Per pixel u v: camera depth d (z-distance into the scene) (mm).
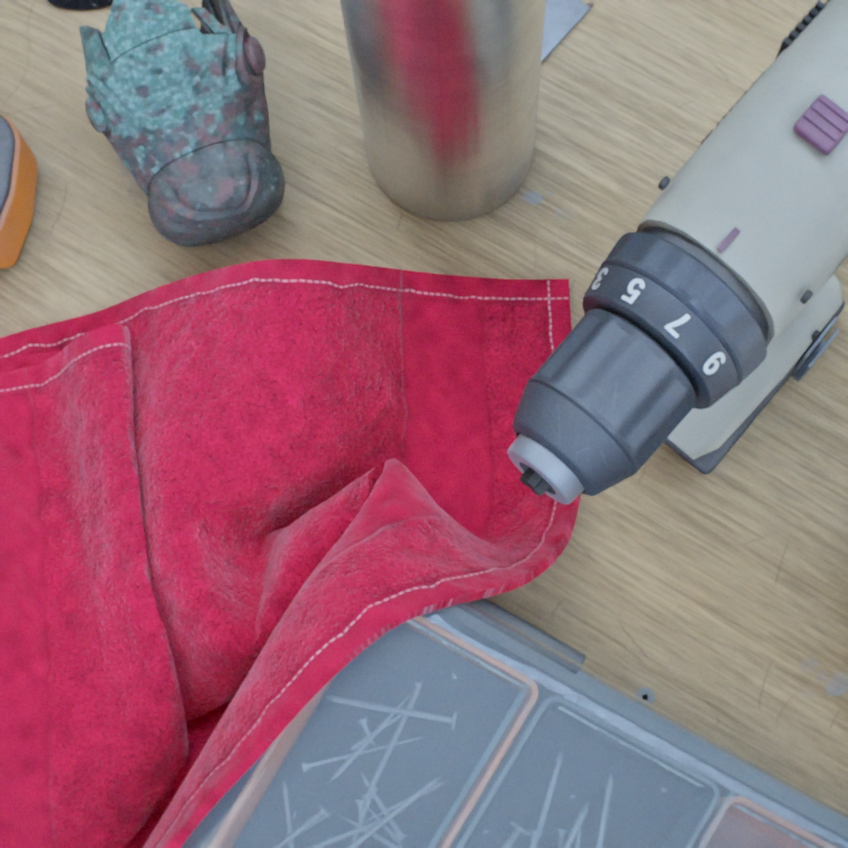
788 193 411
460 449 583
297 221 614
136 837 551
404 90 493
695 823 489
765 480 581
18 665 528
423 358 586
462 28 444
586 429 407
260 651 532
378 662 533
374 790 521
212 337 561
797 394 589
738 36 628
